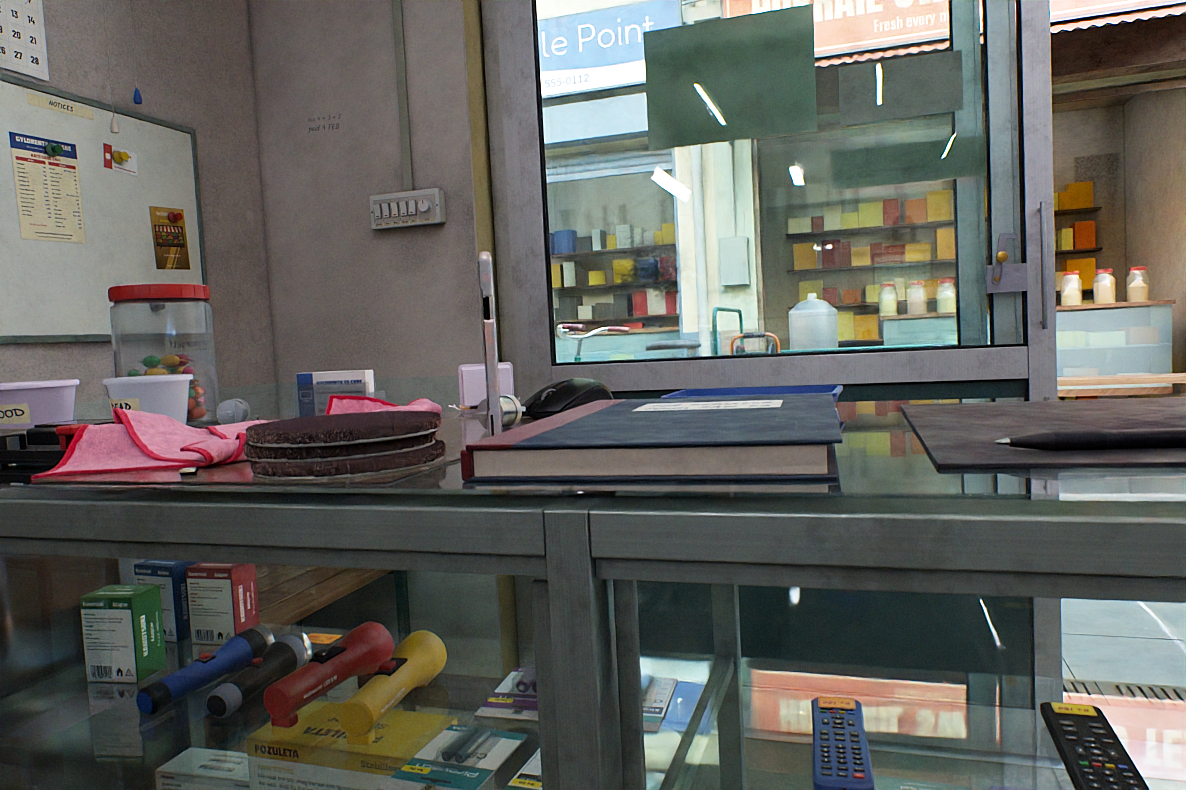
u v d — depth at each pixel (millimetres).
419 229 2227
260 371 2341
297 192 2338
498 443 477
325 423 552
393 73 2219
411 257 2241
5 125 1651
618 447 461
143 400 839
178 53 2096
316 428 516
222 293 2212
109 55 1902
